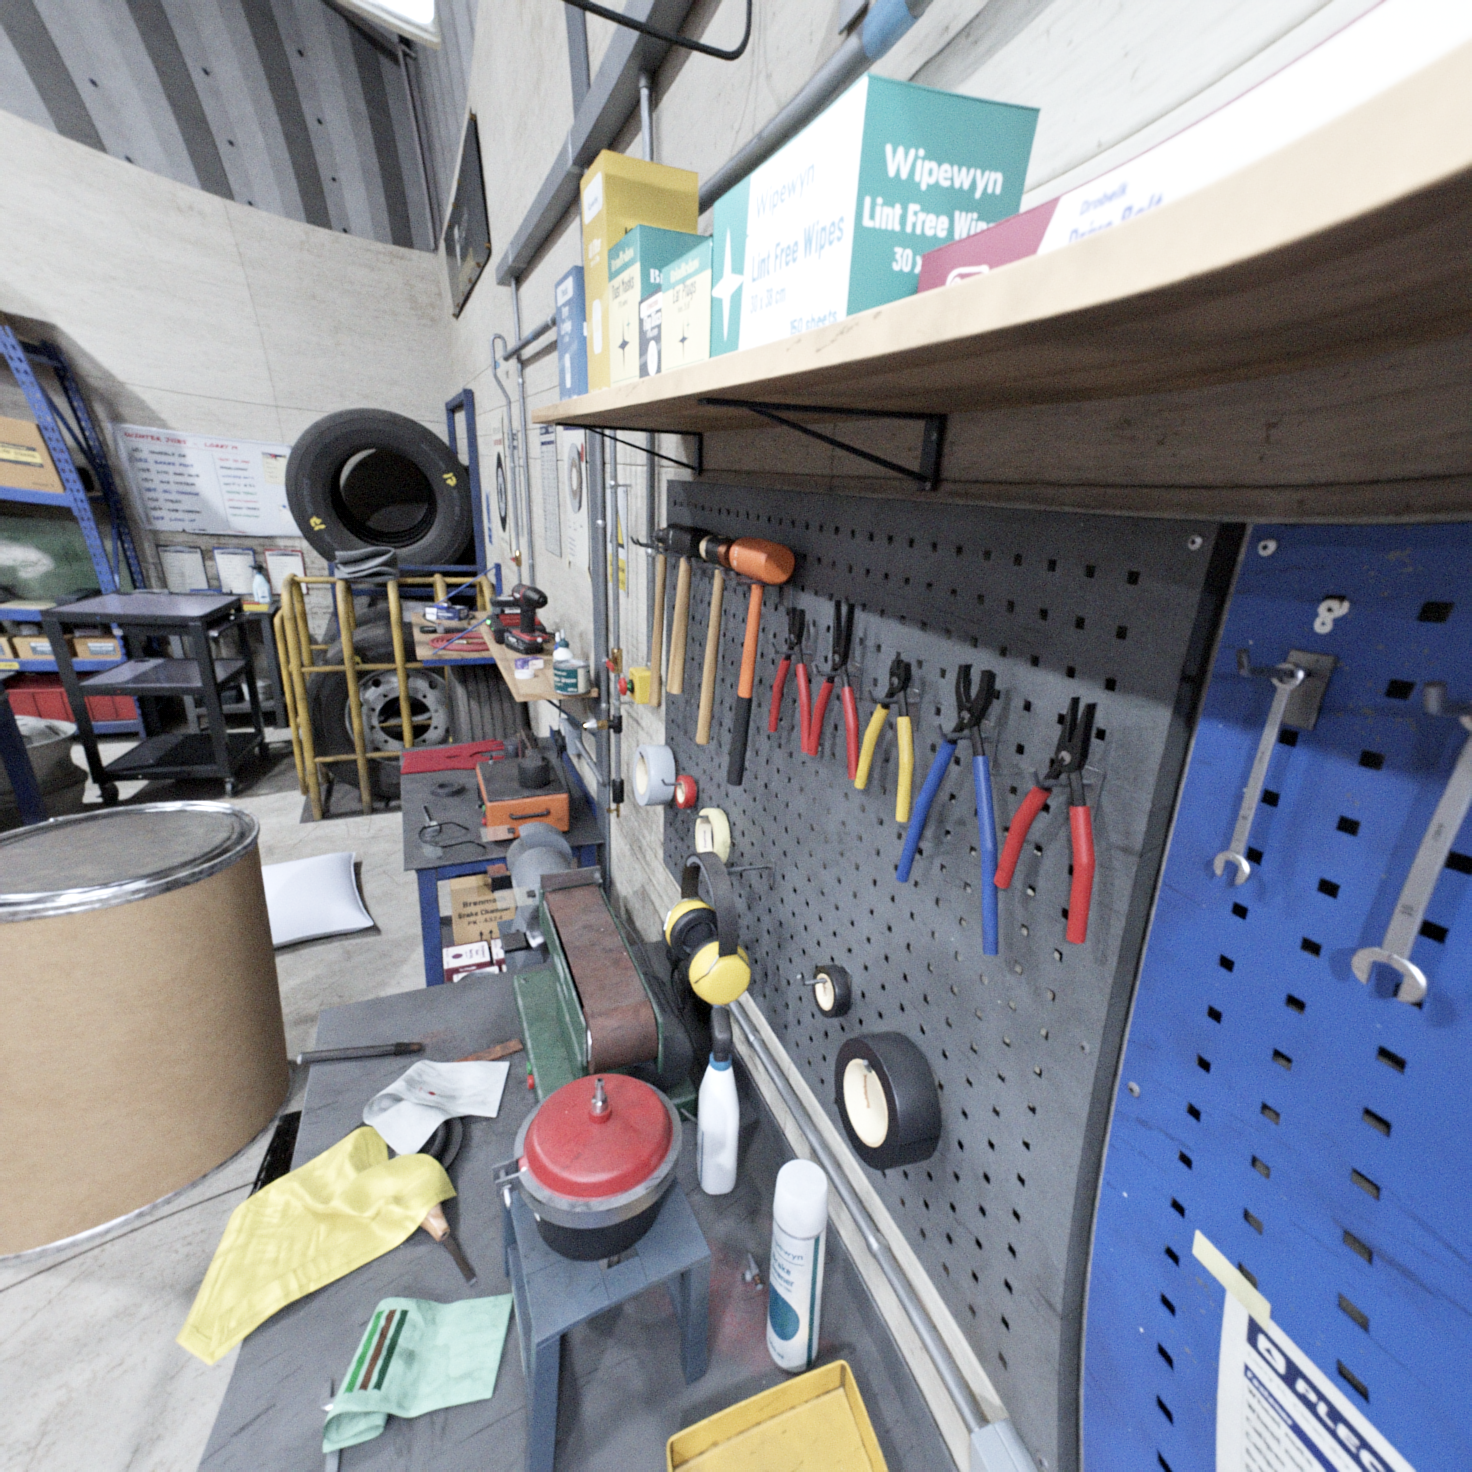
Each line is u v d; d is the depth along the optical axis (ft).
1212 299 0.918
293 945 10.986
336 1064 4.816
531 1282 3.046
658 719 5.792
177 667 15.764
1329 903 1.526
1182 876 1.781
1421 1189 1.511
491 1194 4.016
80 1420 6.399
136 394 18.035
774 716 3.463
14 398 17.612
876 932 3.007
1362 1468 1.728
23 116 17.015
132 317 17.728
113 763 15.219
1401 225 0.763
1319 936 1.548
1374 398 1.500
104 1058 6.949
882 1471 3.064
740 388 1.913
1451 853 1.450
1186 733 1.805
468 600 21.322
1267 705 1.582
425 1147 4.253
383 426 15.616
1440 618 1.431
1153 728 1.812
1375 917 1.471
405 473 20.108
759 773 3.921
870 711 2.913
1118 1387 2.179
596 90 5.123
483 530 16.300
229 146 17.912
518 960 6.507
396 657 14.248
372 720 14.802
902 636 2.679
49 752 13.370
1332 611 1.552
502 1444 3.176
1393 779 1.424
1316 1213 1.654
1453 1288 1.523
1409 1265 1.559
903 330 1.248
